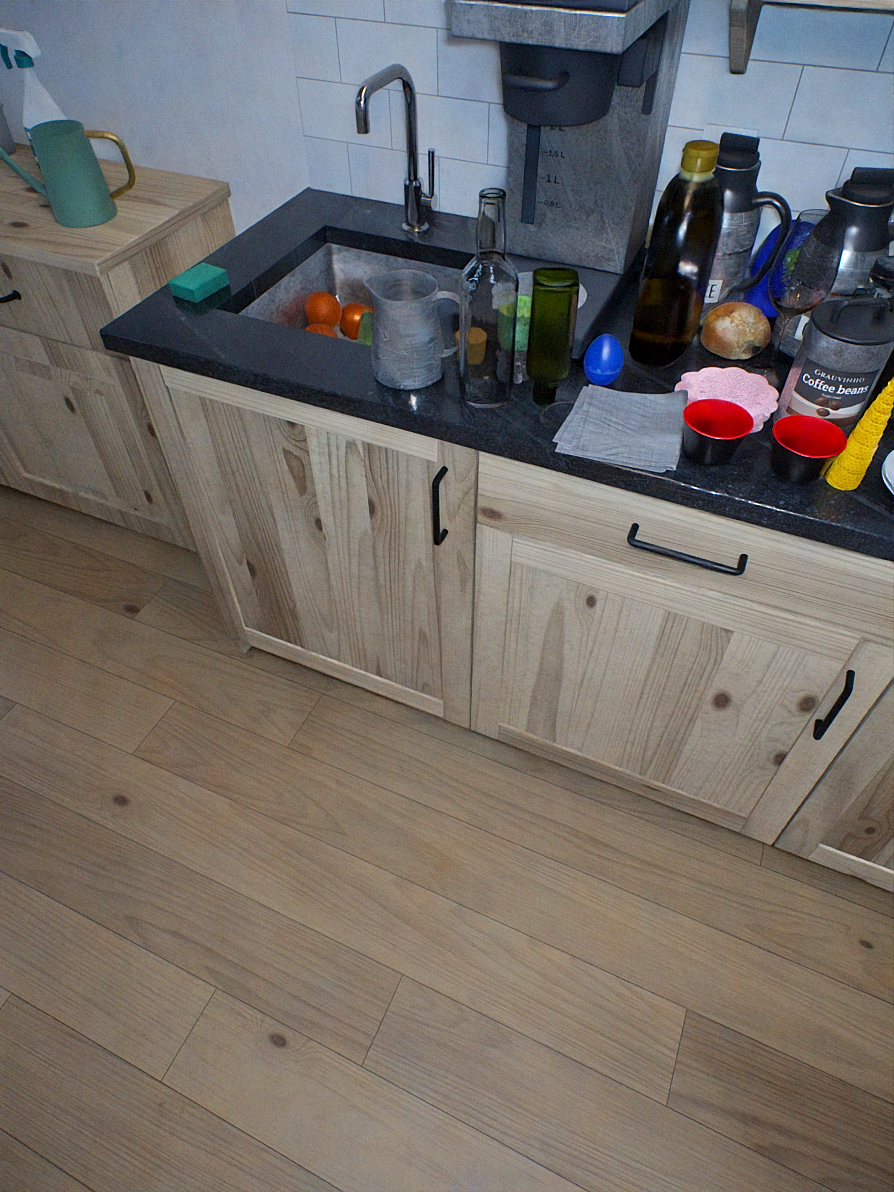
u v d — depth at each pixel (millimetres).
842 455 934
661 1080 1305
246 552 1572
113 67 1633
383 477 1244
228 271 1370
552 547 1182
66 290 1542
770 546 1011
